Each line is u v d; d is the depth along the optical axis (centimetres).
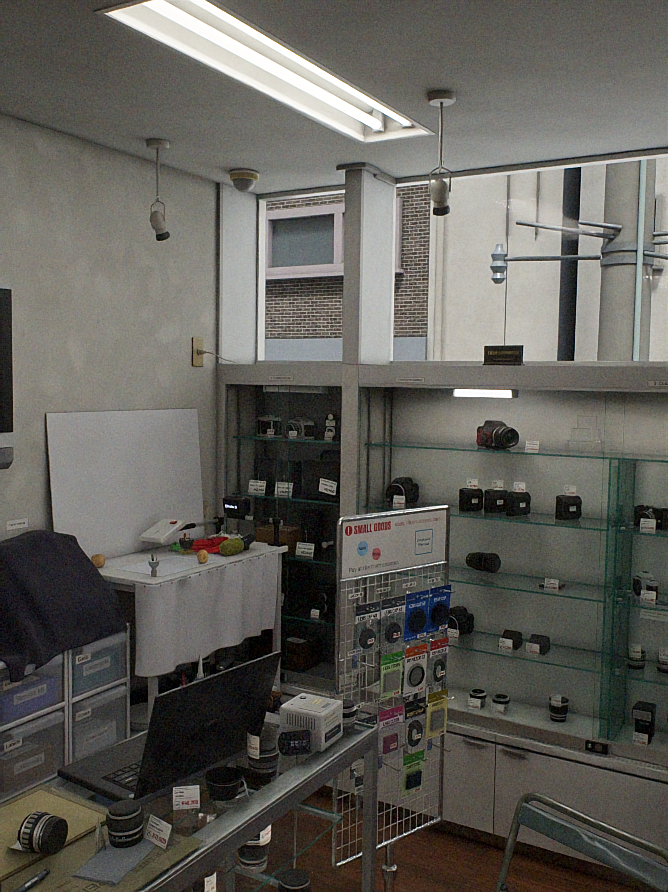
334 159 334.2
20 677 251.5
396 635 227.8
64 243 306.9
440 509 242.4
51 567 282.7
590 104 263.9
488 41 216.2
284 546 355.6
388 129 303.8
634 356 484.1
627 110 269.1
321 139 306.7
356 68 236.3
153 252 345.5
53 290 303.8
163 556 332.2
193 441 370.0
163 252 350.4
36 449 301.1
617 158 319.1
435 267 696.6
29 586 270.8
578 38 213.5
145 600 289.0
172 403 359.8
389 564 231.6
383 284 361.9
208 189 372.2
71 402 313.5
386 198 360.2
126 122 289.6
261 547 352.8
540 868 318.5
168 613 293.4
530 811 211.3
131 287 336.1
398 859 323.1
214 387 382.8
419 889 304.2
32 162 293.4
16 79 249.1
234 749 189.4
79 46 223.5
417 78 243.4
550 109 269.2
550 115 275.3
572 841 201.6
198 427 374.9
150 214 315.9
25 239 292.6
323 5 196.9
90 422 320.7
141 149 323.7
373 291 354.9
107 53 228.0
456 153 322.8
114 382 331.1
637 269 480.8
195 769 180.3
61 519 307.7
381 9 198.5
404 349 717.7
